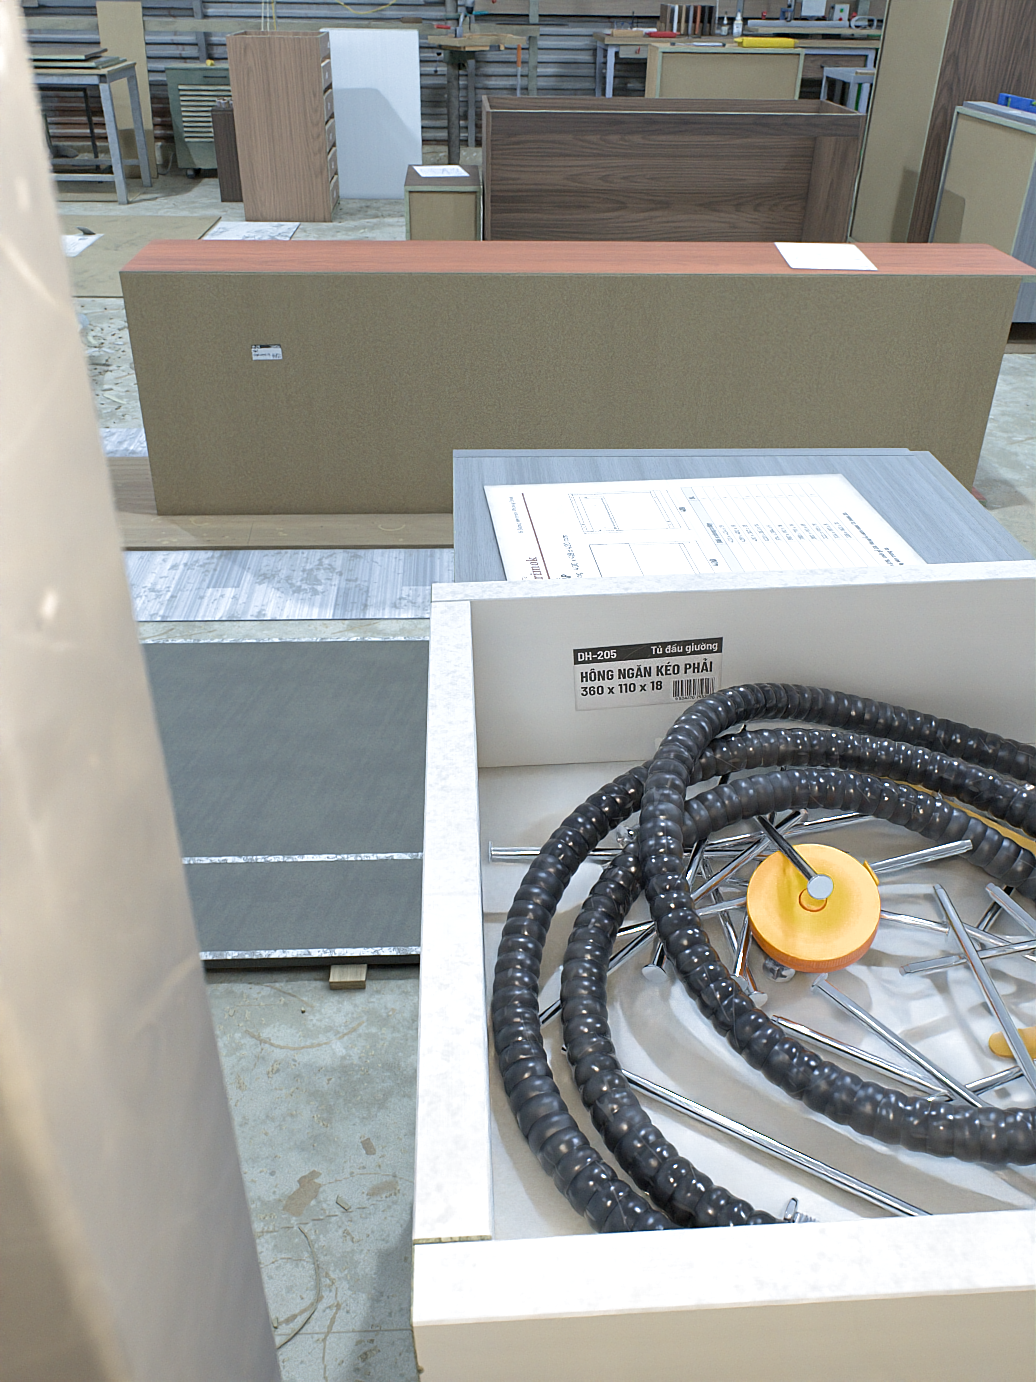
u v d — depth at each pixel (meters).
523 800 0.535
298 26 7.211
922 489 0.907
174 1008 0.105
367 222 6.294
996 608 0.521
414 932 1.633
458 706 0.433
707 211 5.114
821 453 0.971
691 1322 0.241
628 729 0.549
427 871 0.355
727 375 2.778
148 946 0.097
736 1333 0.245
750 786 0.465
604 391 2.784
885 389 2.815
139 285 2.604
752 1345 0.248
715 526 0.839
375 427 2.802
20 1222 0.076
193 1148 0.112
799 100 4.885
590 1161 0.355
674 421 2.831
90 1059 0.081
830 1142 0.378
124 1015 0.090
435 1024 0.303
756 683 0.516
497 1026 0.402
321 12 7.644
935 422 2.866
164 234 5.897
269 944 1.609
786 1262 0.246
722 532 0.831
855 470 0.939
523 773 0.553
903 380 2.806
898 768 0.490
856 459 0.960
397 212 6.561
